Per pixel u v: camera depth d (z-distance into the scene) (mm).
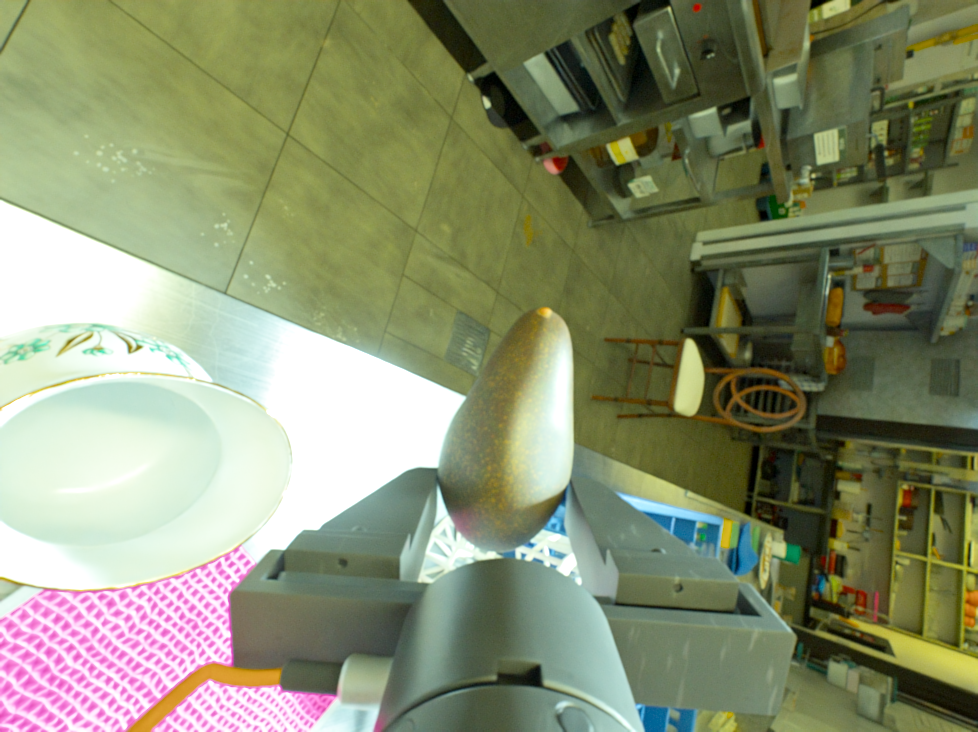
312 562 125
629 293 2690
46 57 789
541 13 1231
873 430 3450
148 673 229
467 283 1630
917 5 1581
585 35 1337
